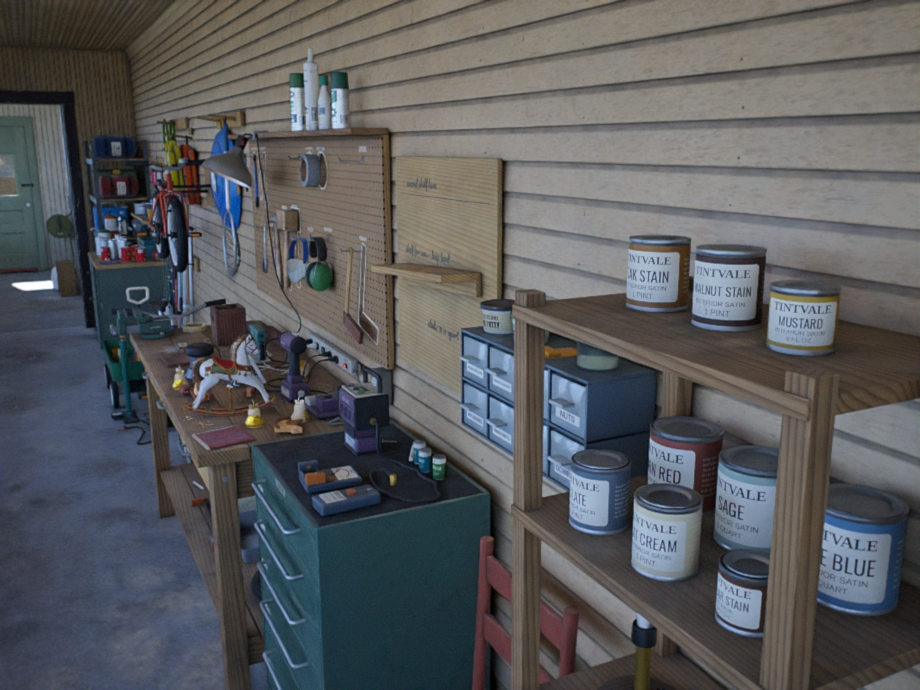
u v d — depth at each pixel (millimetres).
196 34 4976
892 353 952
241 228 4430
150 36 6576
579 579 1812
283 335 2893
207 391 2874
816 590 843
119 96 8082
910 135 1029
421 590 2037
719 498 1185
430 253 2274
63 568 3607
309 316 3349
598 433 1463
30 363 7013
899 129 1042
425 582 2037
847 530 998
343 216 2852
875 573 999
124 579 3513
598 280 1641
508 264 1947
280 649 2369
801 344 943
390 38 2421
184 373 3251
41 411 5744
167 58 5997
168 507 4084
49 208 12115
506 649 1856
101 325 7045
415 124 2318
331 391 3001
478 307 2055
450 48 2096
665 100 1411
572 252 1705
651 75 1431
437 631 2082
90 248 8232
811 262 1176
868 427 1122
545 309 1216
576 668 1861
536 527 1266
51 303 9685
